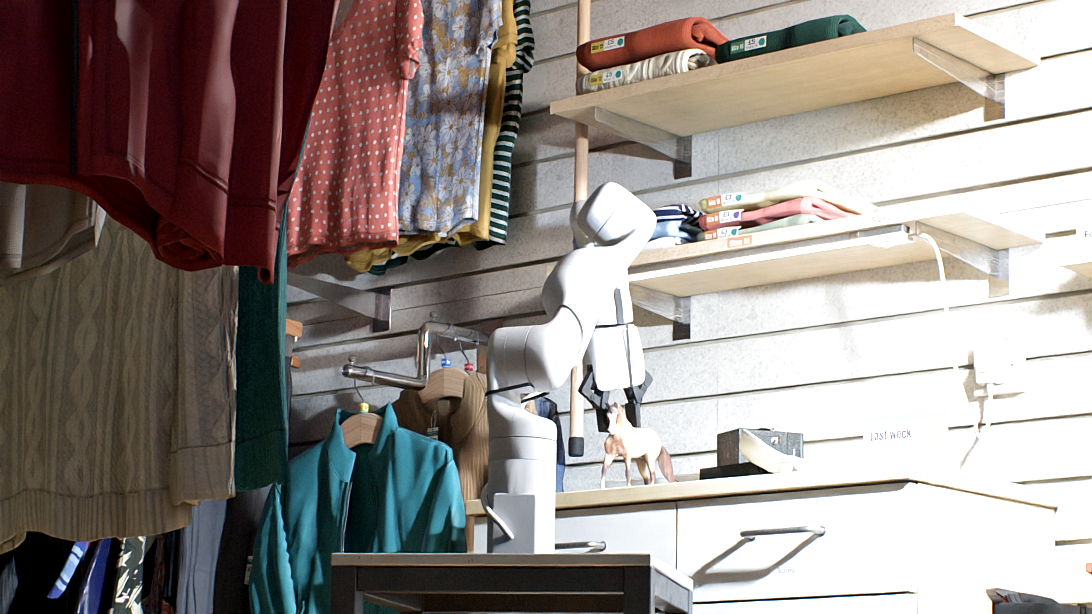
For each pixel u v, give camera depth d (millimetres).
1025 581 3646
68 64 1604
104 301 2028
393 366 4781
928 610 3423
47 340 2061
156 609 4532
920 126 4030
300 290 5000
